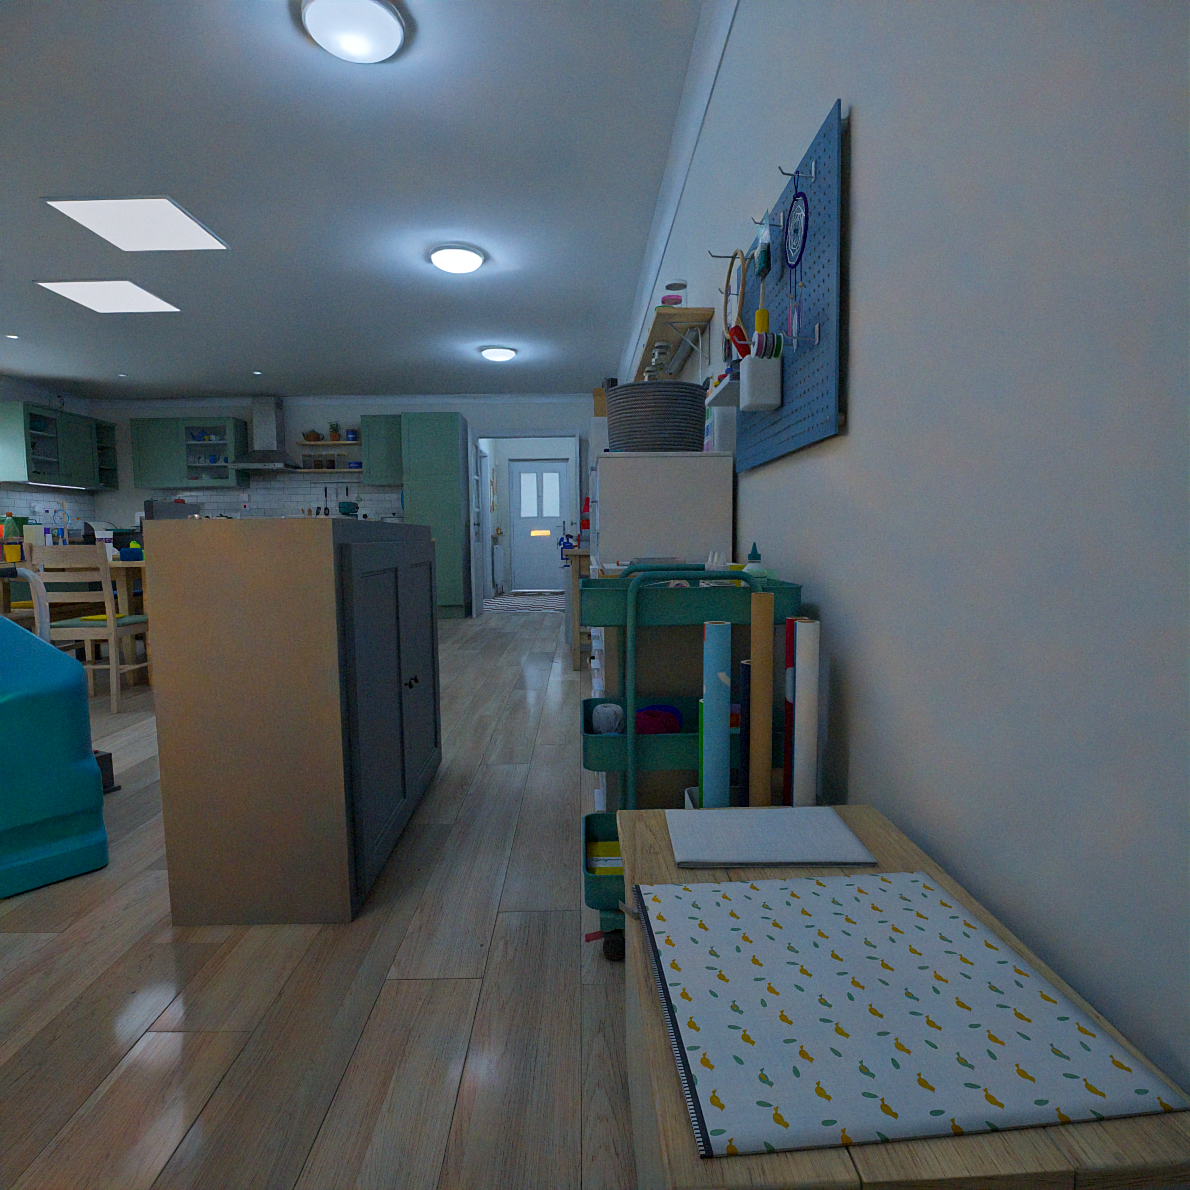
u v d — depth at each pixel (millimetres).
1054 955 674
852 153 1149
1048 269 672
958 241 833
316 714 1479
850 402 1182
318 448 7699
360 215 3352
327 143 2725
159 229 3418
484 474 9575
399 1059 1117
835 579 1264
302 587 1454
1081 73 617
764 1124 471
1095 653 619
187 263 3884
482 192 3147
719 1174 437
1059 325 659
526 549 10916
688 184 2845
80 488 7370
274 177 2975
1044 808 690
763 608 1162
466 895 1640
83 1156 926
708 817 996
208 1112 1006
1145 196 551
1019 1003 589
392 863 1806
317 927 1505
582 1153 938
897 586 1015
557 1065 1102
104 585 3336
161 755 1474
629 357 5978
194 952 1410
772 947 679
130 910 1571
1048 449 679
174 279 4118
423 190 3119
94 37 2095
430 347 5721
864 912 740
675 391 2020
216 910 1508
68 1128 972
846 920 725
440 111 2532
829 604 1297
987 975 628
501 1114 1006
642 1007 604
